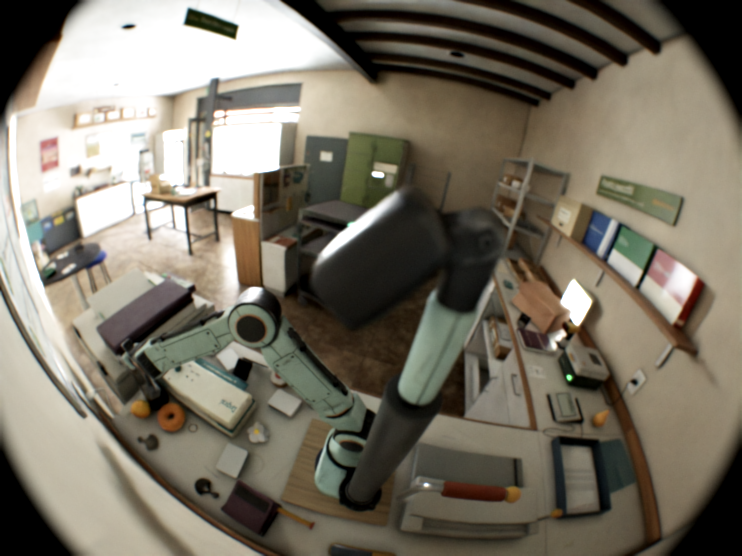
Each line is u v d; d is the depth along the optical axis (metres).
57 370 0.215
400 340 2.443
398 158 3.594
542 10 0.747
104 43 0.708
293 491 0.496
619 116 0.963
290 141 4.156
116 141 3.260
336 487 0.400
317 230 2.985
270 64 3.104
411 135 3.777
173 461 0.457
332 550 0.358
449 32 1.592
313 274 0.130
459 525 0.401
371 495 0.338
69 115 1.686
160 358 0.285
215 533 0.258
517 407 0.968
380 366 2.115
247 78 3.801
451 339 0.148
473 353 2.233
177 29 1.205
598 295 1.241
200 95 4.147
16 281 0.149
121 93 2.569
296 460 0.579
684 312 0.477
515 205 2.751
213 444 0.555
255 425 0.632
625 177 1.009
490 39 1.484
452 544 0.402
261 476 0.519
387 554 0.355
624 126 0.933
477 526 0.393
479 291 0.135
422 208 0.102
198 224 4.222
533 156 2.812
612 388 0.866
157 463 0.428
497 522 0.389
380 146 3.572
